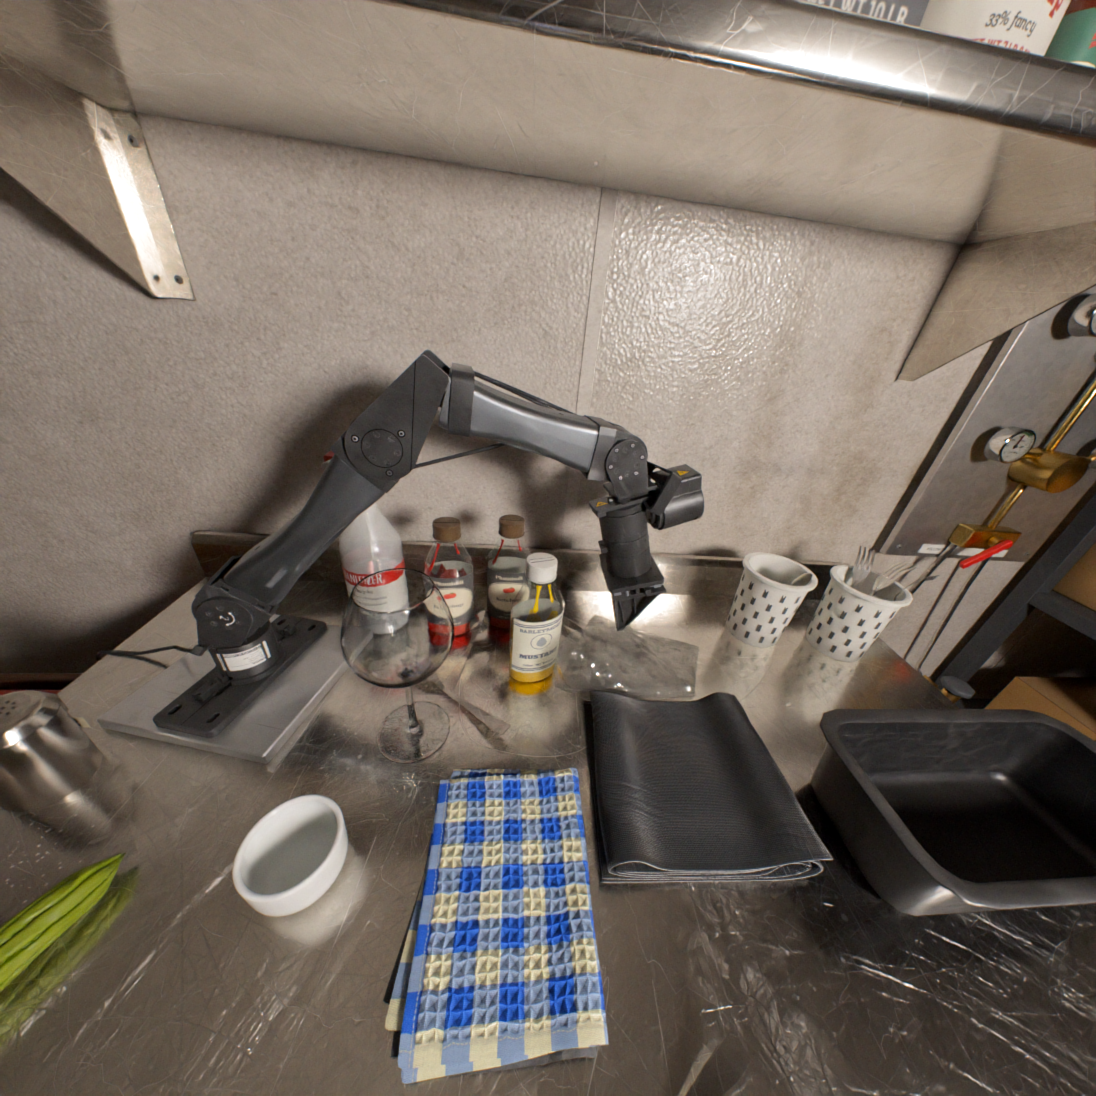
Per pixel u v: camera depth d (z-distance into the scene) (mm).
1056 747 447
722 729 480
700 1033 284
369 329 546
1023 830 435
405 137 409
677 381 612
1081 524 773
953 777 480
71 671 820
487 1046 256
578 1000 271
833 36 249
